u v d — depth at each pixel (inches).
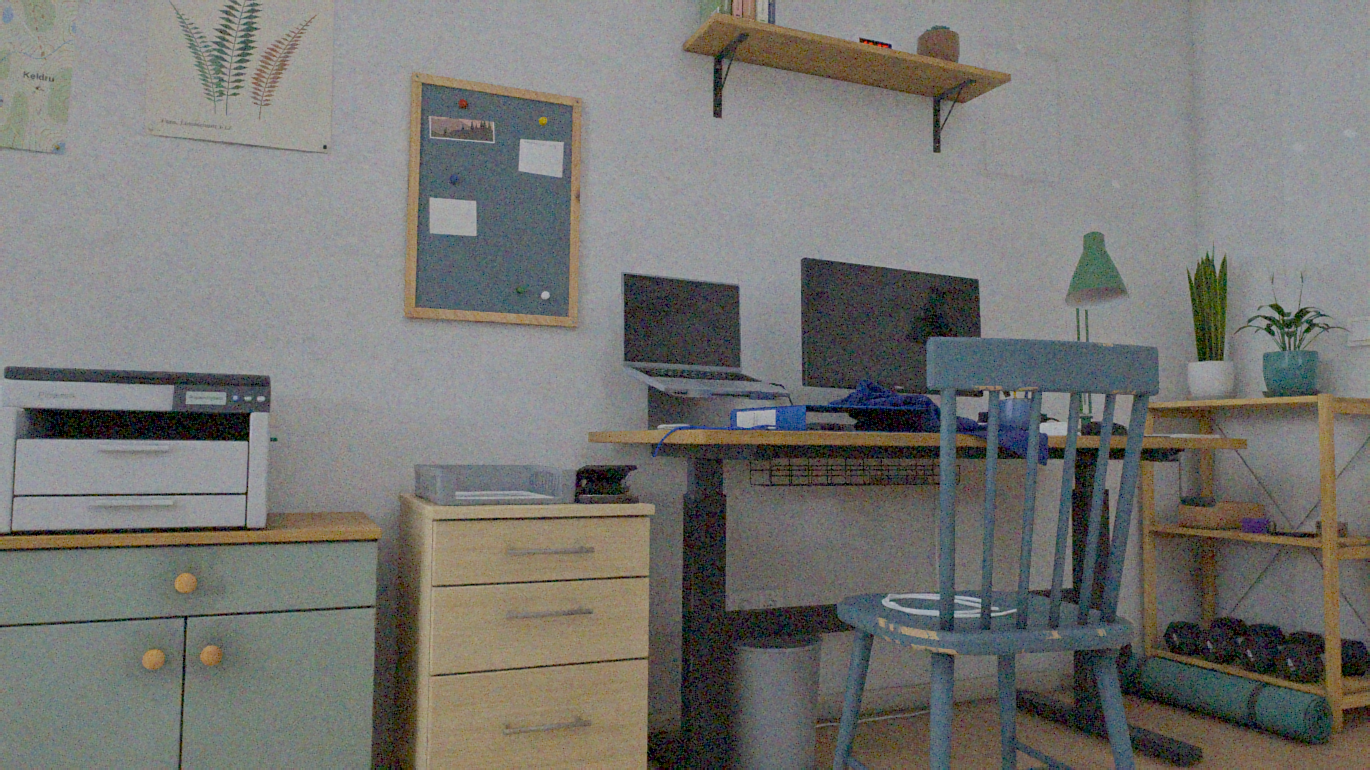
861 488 101.72
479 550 65.17
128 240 75.82
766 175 99.22
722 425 95.64
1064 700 105.66
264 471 63.52
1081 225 116.30
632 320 87.89
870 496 102.11
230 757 61.62
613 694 68.37
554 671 66.77
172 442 61.47
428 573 65.42
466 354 85.95
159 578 60.59
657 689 91.39
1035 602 64.02
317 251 81.41
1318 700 90.60
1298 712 90.39
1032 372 53.13
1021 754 86.99
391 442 82.96
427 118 85.29
